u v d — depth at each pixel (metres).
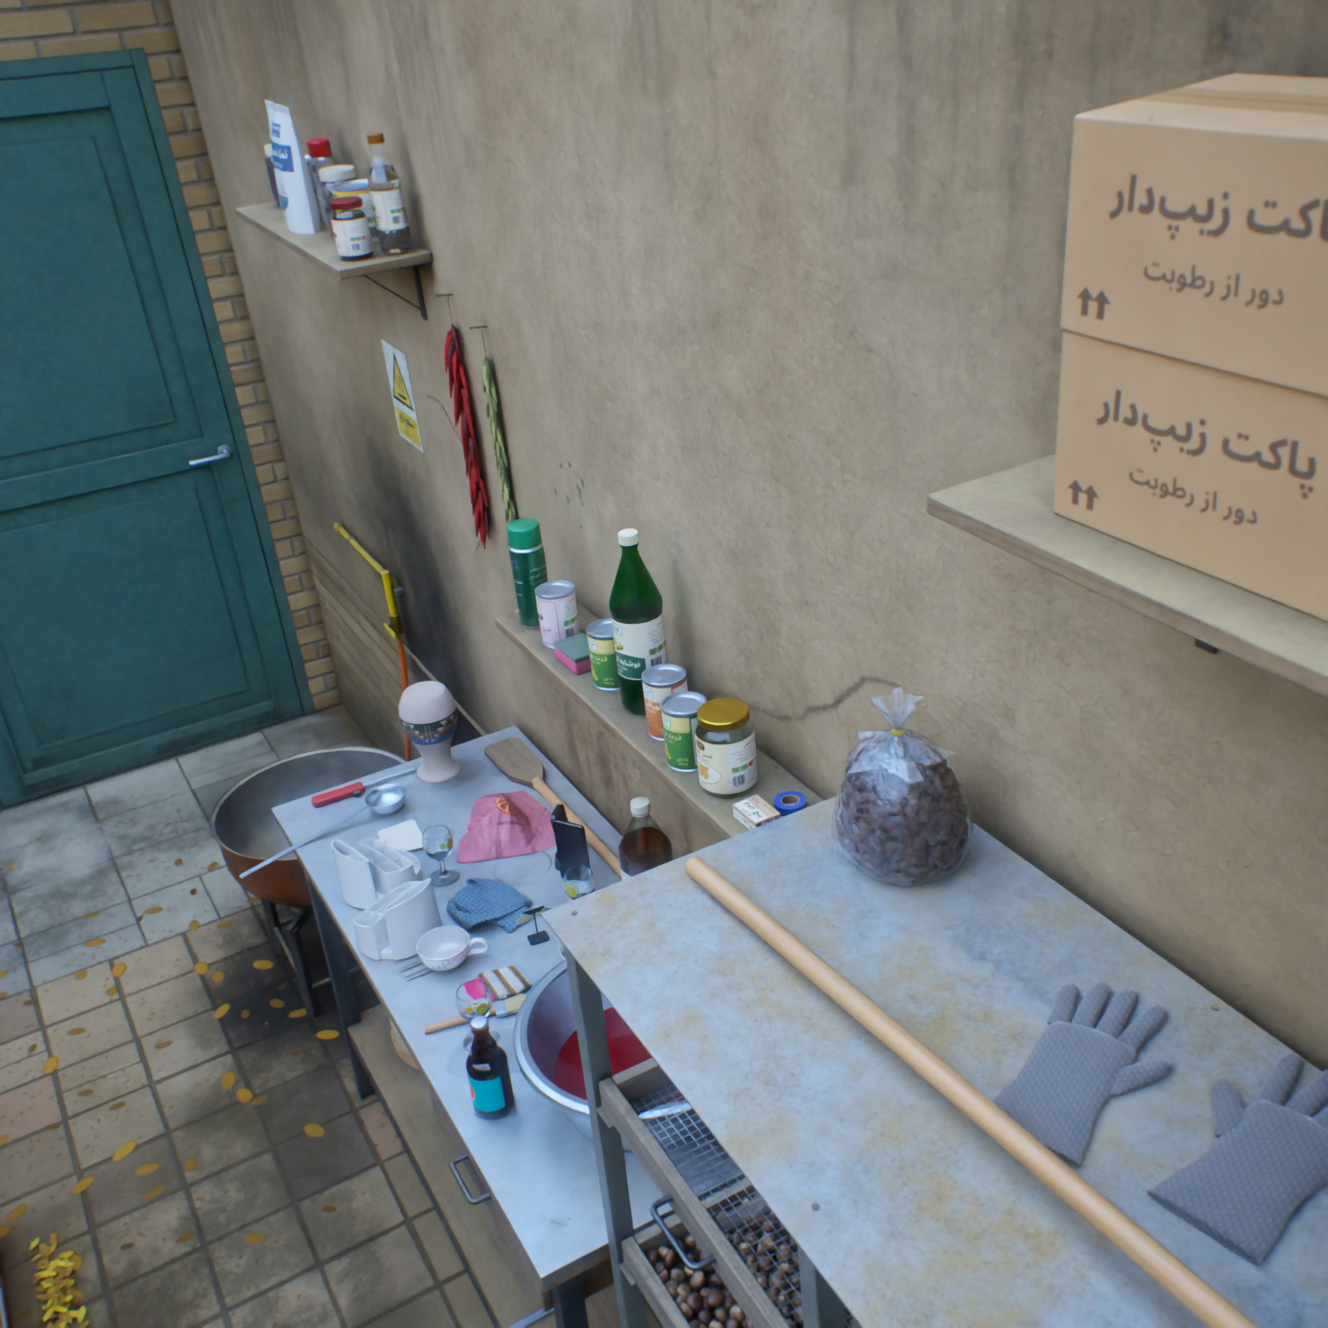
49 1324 3.283
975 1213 1.378
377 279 3.527
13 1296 3.377
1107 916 1.751
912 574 1.888
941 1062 1.478
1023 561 1.683
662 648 2.520
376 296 3.576
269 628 5.325
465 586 3.672
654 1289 1.980
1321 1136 1.415
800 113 1.812
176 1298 3.317
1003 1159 1.429
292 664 5.422
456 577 3.718
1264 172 1.037
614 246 2.361
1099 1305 1.291
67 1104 3.871
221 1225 3.472
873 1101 1.504
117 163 4.560
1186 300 1.121
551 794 3.294
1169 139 1.097
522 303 2.774
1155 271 1.138
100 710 5.168
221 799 4.040
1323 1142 1.409
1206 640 1.129
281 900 3.852
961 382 1.686
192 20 4.284
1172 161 1.099
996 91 1.509
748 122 1.917
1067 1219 1.366
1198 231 1.094
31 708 5.058
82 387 4.741
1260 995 1.569
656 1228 2.062
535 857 3.132
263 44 3.744
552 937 2.893
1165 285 1.134
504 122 2.596
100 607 5.030
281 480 5.136
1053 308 1.522
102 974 4.312
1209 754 1.519
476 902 2.967
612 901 1.826
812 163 1.819
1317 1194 1.374
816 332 1.918
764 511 2.183
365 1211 3.459
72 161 4.500
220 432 4.979
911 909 1.760
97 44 4.416
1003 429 1.645
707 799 2.318
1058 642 1.672
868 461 1.899
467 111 2.728
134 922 4.513
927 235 1.664
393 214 3.086
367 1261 3.338
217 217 4.726
